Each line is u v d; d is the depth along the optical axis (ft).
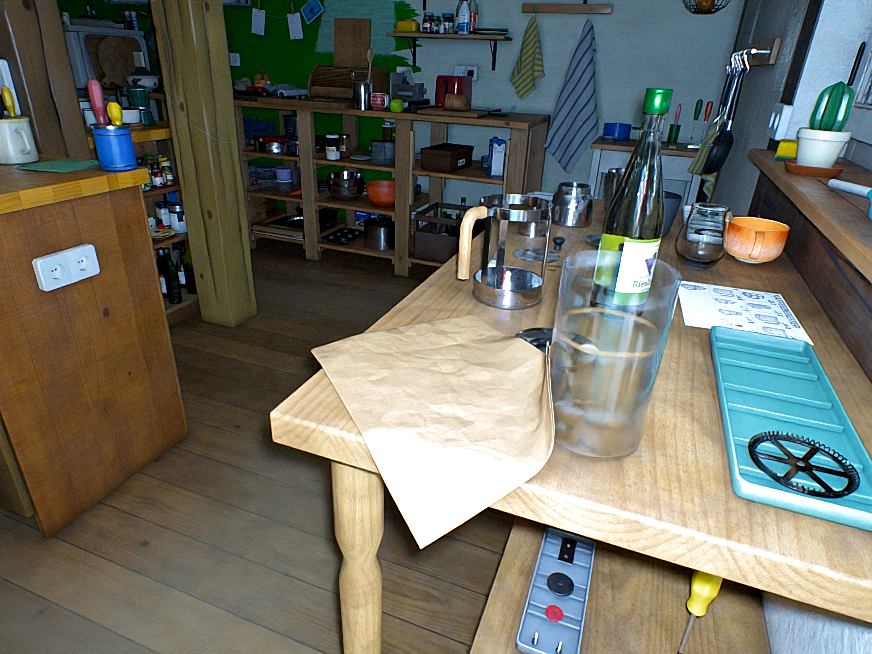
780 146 3.885
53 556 4.650
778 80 4.999
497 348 2.177
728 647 2.561
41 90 5.344
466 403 1.845
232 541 4.871
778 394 1.934
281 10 11.877
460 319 2.452
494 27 9.915
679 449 1.676
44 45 5.291
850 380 2.107
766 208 4.448
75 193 4.407
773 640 2.558
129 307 5.142
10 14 4.974
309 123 10.489
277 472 5.702
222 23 7.289
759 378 2.072
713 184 8.104
